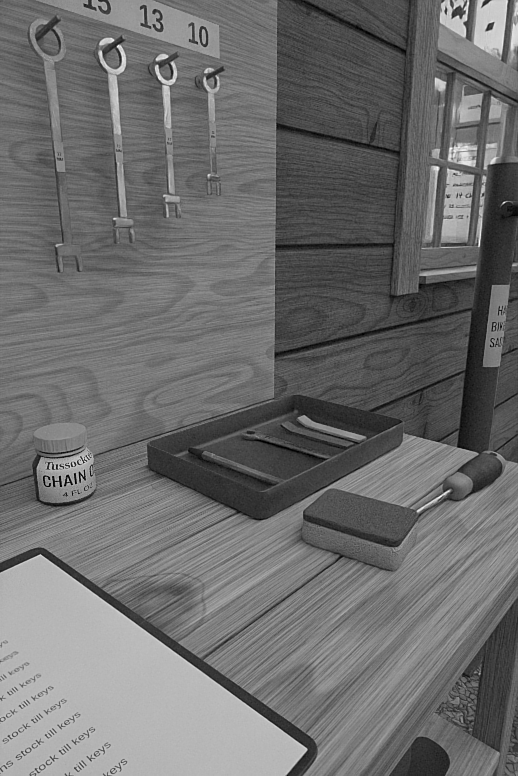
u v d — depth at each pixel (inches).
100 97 24.81
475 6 54.19
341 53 37.92
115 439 28.96
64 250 23.78
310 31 35.25
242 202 32.50
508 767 48.55
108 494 24.13
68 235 23.83
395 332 51.18
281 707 13.26
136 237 27.58
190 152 29.04
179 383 31.52
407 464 27.36
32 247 23.81
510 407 81.85
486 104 64.32
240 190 32.20
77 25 23.45
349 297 44.37
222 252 32.07
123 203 25.53
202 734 12.34
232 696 13.36
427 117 46.60
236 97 30.65
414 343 54.50
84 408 27.22
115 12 24.56
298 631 15.81
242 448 29.06
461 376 65.26
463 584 17.96
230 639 15.77
